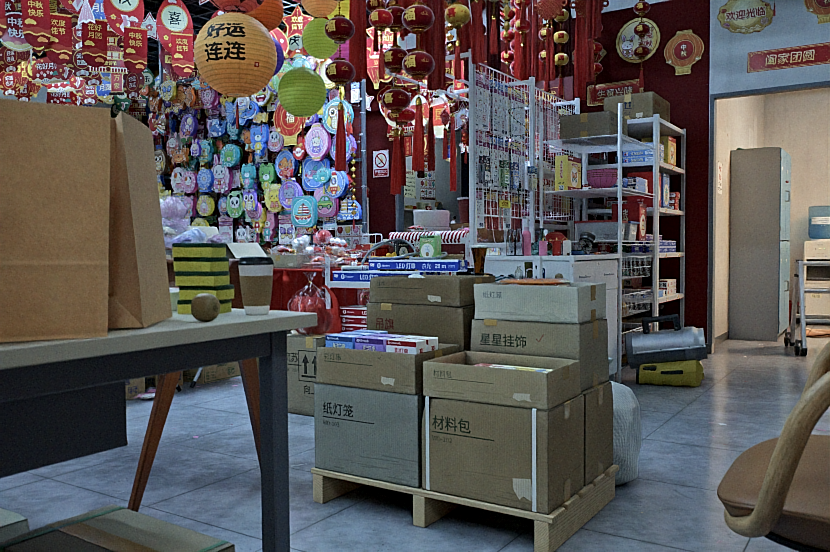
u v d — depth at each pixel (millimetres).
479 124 4423
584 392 2358
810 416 1050
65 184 998
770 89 5771
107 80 7762
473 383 2221
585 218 5688
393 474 2396
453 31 7299
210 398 4411
